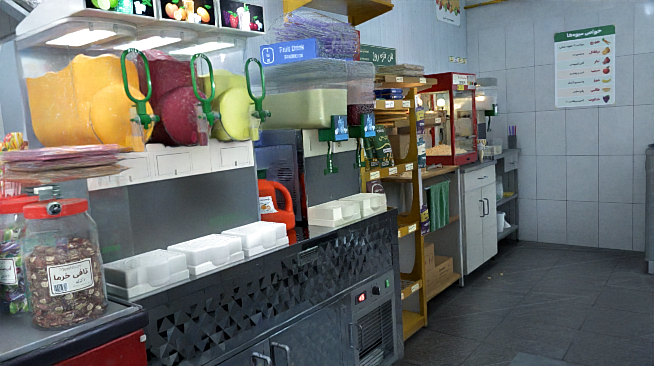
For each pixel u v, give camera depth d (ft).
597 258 13.048
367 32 11.111
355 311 6.344
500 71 15.032
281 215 6.003
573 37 13.675
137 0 4.051
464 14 15.374
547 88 14.279
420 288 9.419
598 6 13.239
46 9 4.089
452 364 8.060
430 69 13.611
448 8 14.435
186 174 4.846
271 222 5.506
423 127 9.050
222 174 5.207
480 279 12.038
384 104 8.168
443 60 14.251
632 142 13.164
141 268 4.020
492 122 15.392
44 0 4.090
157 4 4.209
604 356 7.989
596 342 8.475
